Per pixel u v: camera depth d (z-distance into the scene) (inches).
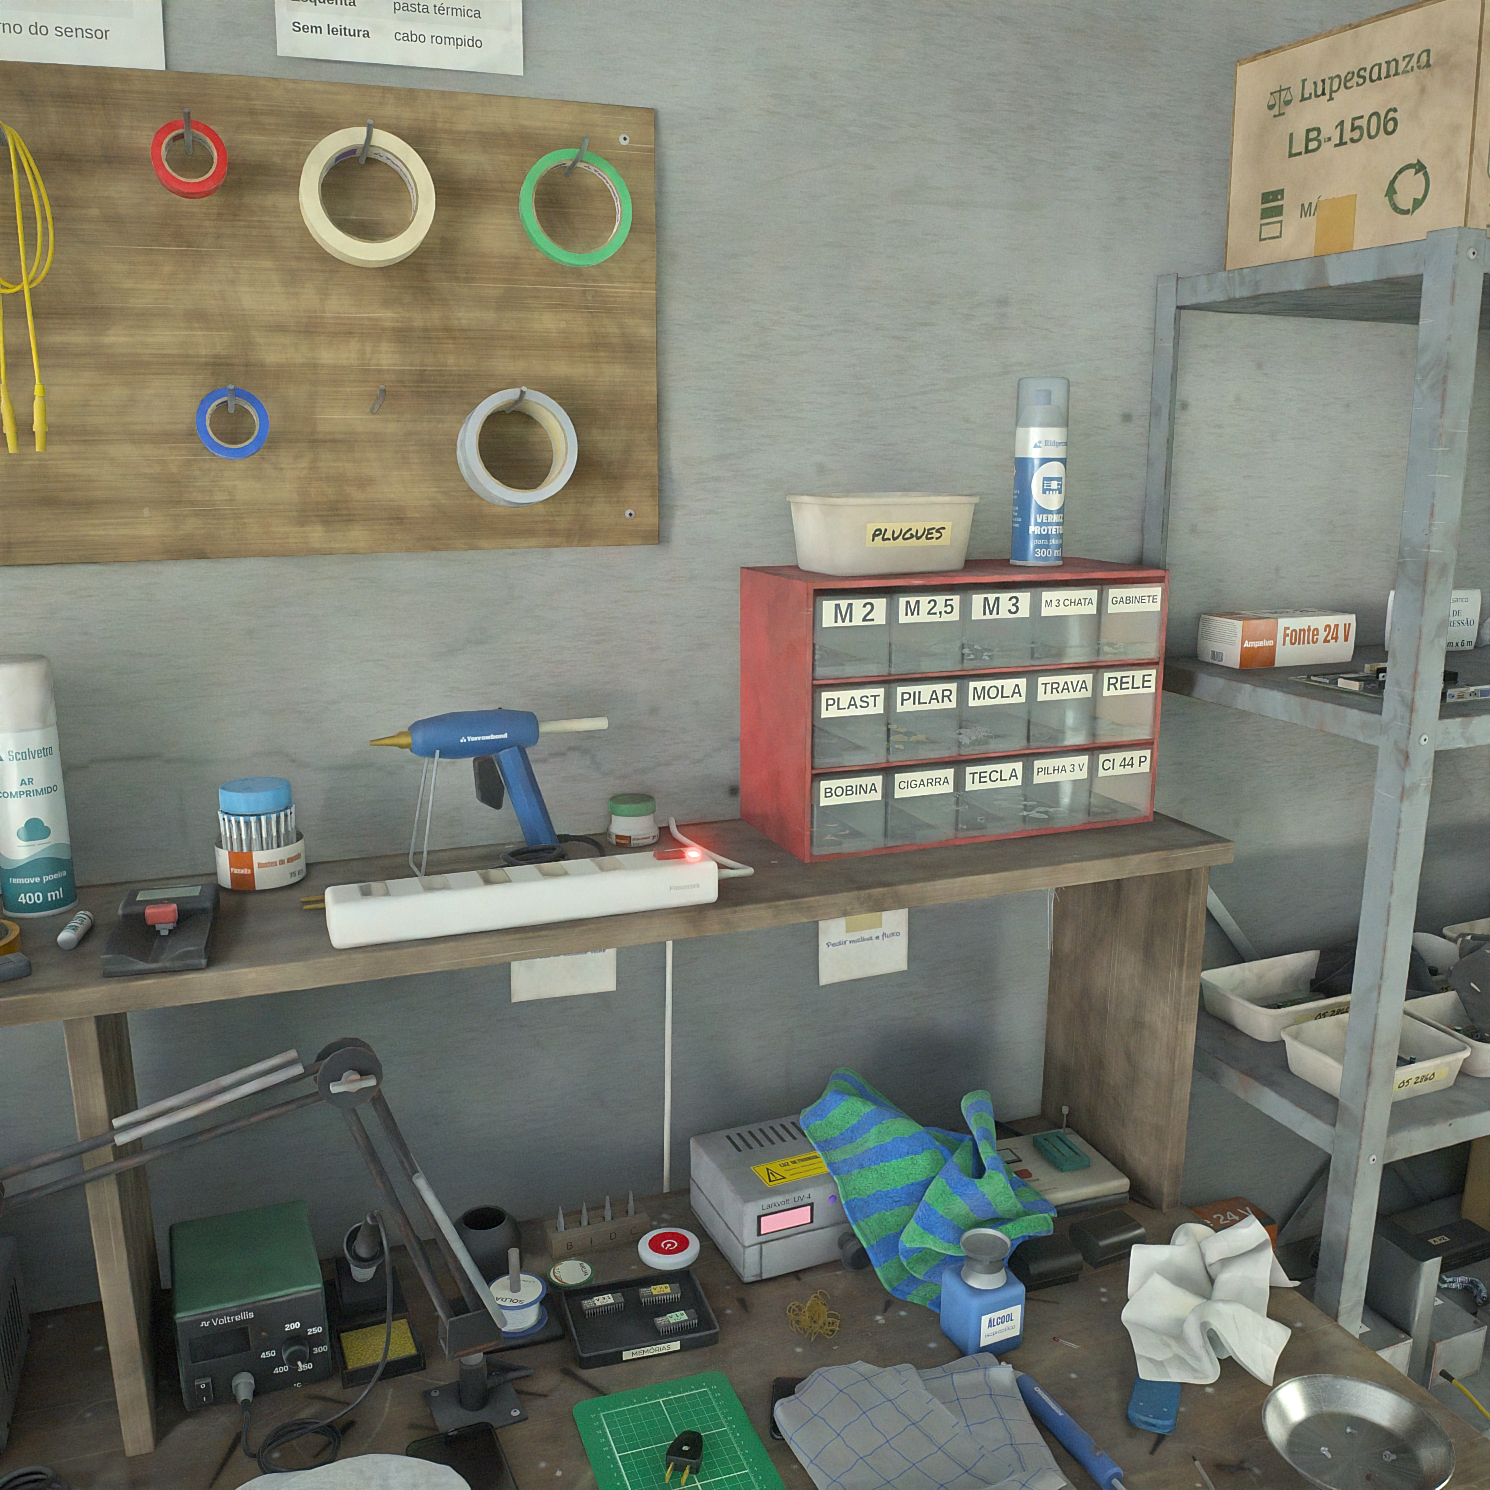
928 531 47.80
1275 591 63.69
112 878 47.27
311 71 44.21
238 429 45.20
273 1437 40.78
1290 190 52.15
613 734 53.04
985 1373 42.77
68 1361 44.46
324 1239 52.98
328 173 44.54
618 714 52.94
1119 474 59.12
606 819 53.67
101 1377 43.72
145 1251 44.19
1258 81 52.96
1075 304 56.57
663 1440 41.17
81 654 45.40
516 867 42.26
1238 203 54.68
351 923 38.98
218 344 44.42
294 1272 43.36
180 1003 37.18
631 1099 56.70
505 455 48.66
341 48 44.19
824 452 53.82
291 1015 50.65
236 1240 45.09
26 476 43.12
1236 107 54.21
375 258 43.86
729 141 49.82
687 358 50.98
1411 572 46.21
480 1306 42.02
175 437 44.53
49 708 41.08
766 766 50.00
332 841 49.87
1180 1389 42.87
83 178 41.92
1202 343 59.30
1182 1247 47.40
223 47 43.10
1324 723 50.84
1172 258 57.84
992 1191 49.14
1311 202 51.25
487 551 49.75
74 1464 39.78
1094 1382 43.86
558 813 52.89
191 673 46.84
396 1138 39.45
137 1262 41.42
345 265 45.35
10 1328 42.17
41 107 41.07
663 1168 57.97
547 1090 55.19
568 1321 46.16
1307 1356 44.95
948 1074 62.50
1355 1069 50.42
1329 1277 52.40
